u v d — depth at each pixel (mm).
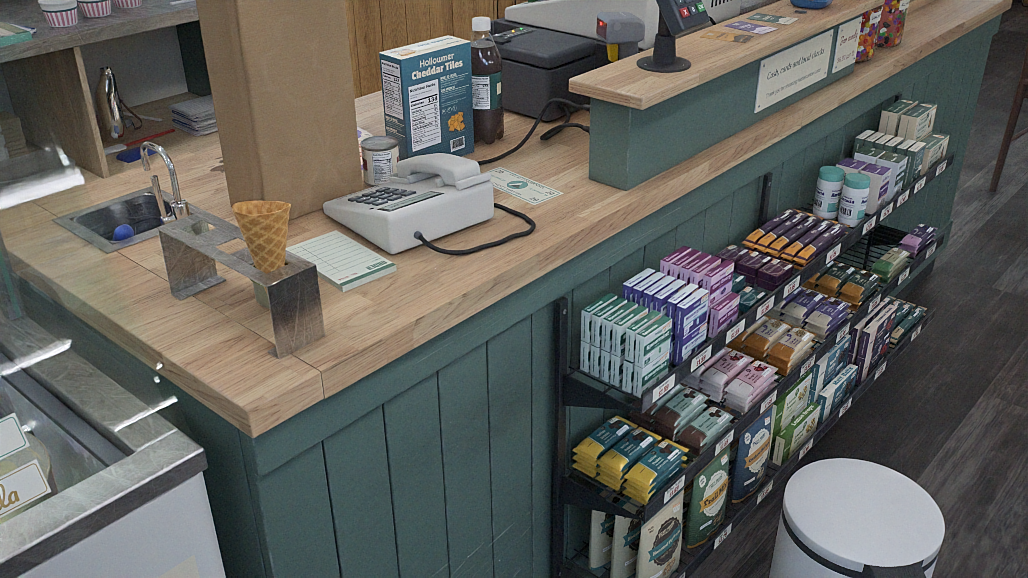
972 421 2502
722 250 1813
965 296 3071
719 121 1712
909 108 2243
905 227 2773
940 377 2678
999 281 3156
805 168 2072
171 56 3288
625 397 1771
